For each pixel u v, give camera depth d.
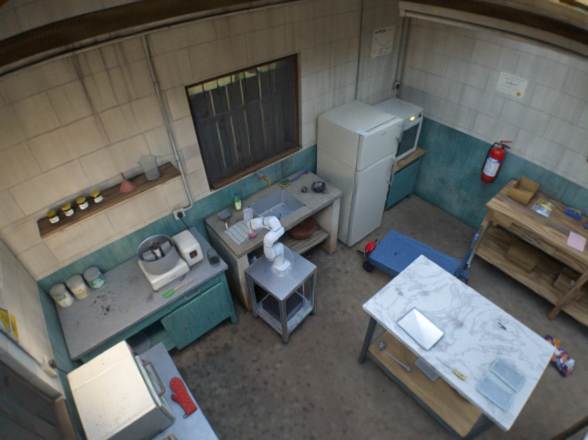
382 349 2.611
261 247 3.410
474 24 1.149
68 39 1.026
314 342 2.944
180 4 1.205
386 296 2.255
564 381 2.468
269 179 3.238
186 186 2.626
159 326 2.889
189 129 2.410
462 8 1.128
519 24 1.008
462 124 3.456
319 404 2.544
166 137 2.325
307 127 3.210
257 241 2.708
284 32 2.492
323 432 2.385
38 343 1.650
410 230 3.941
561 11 2.213
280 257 2.539
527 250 3.165
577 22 2.136
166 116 2.231
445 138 3.703
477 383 1.769
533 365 1.806
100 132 2.007
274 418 2.479
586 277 2.476
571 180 2.778
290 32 2.526
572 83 2.423
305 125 3.178
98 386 1.587
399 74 3.738
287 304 2.966
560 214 2.826
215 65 2.280
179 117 2.311
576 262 2.511
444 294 2.238
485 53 2.913
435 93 3.543
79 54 1.704
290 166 3.340
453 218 4.061
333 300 3.264
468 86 3.206
